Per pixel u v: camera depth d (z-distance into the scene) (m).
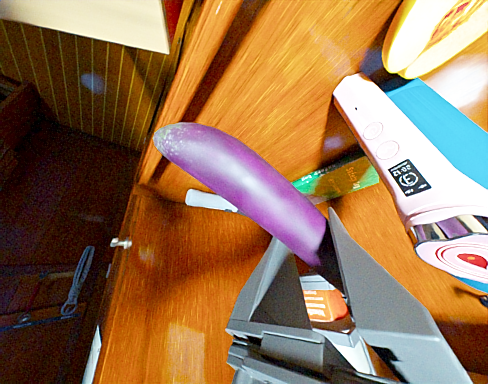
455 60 0.147
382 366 0.294
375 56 0.137
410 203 0.098
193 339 0.272
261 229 0.523
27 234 0.769
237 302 0.098
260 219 0.107
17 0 0.102
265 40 0.119
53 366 0.671
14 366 0.616
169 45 0.135
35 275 0.735
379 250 0.335
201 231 0.370
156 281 0.271
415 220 0.094
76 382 0.691
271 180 0.099
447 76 0.160
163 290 0.272
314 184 0.314
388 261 0.321
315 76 0.146
